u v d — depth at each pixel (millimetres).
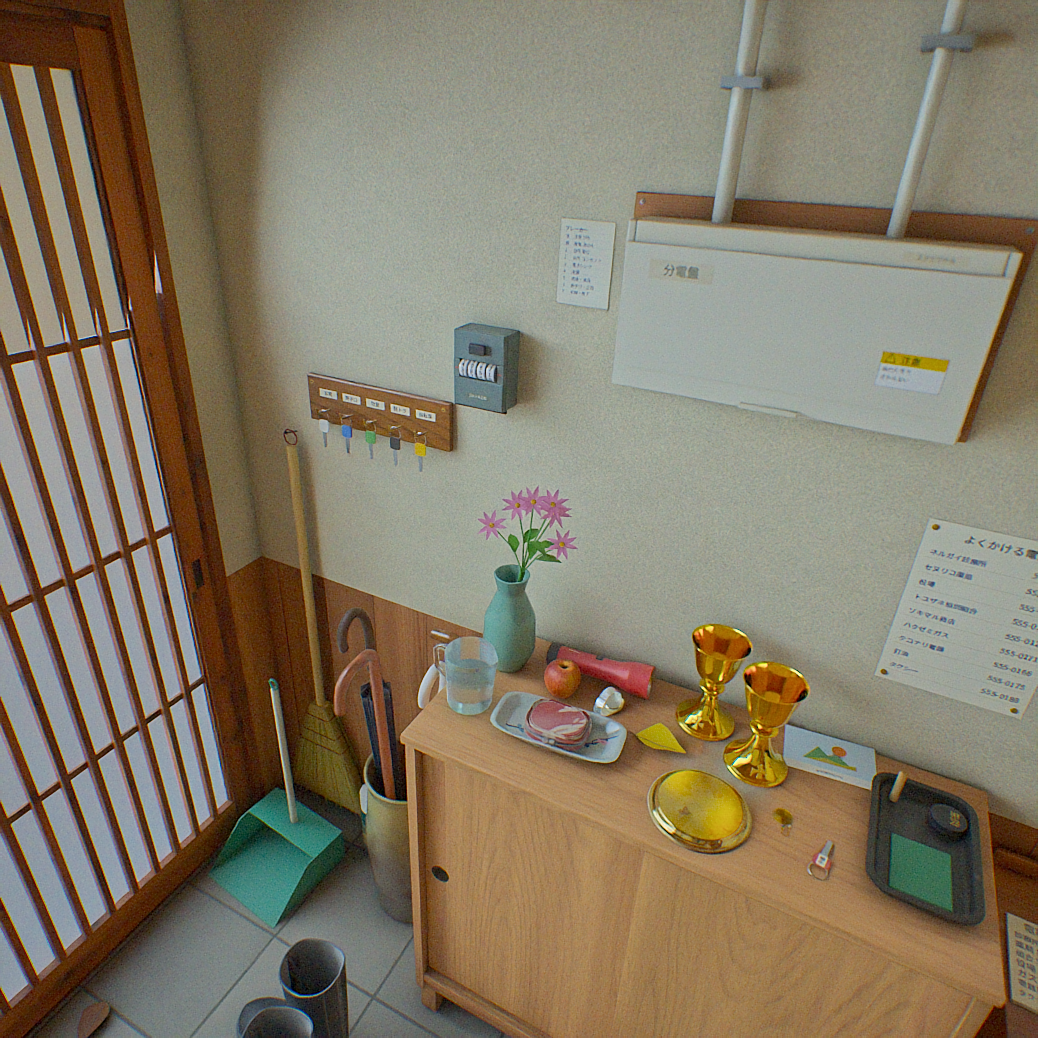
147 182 1308
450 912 1451
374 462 1520
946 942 946
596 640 1438
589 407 1236
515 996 1467
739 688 1328
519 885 1305
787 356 963
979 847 1053
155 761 1700
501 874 1317
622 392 1197
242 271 1473
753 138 963
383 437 1480
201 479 1588
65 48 1153
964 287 842
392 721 1661
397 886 1727
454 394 1285
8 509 1251
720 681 1207
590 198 1093
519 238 1171
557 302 1184
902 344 895
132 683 1583
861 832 1095
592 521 1328
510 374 1245
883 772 1172
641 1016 1271
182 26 1301
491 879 1338
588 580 1387
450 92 1126
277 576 1835
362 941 1769
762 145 962
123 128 1266
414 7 1099
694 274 975
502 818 1248
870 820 1087
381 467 1516
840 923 964
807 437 1089
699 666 1215
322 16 1172
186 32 1304
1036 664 1068
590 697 1338
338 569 1714
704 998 1171
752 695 1110
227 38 1270
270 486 1706
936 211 904
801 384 969
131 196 1309
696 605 1298
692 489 1210
